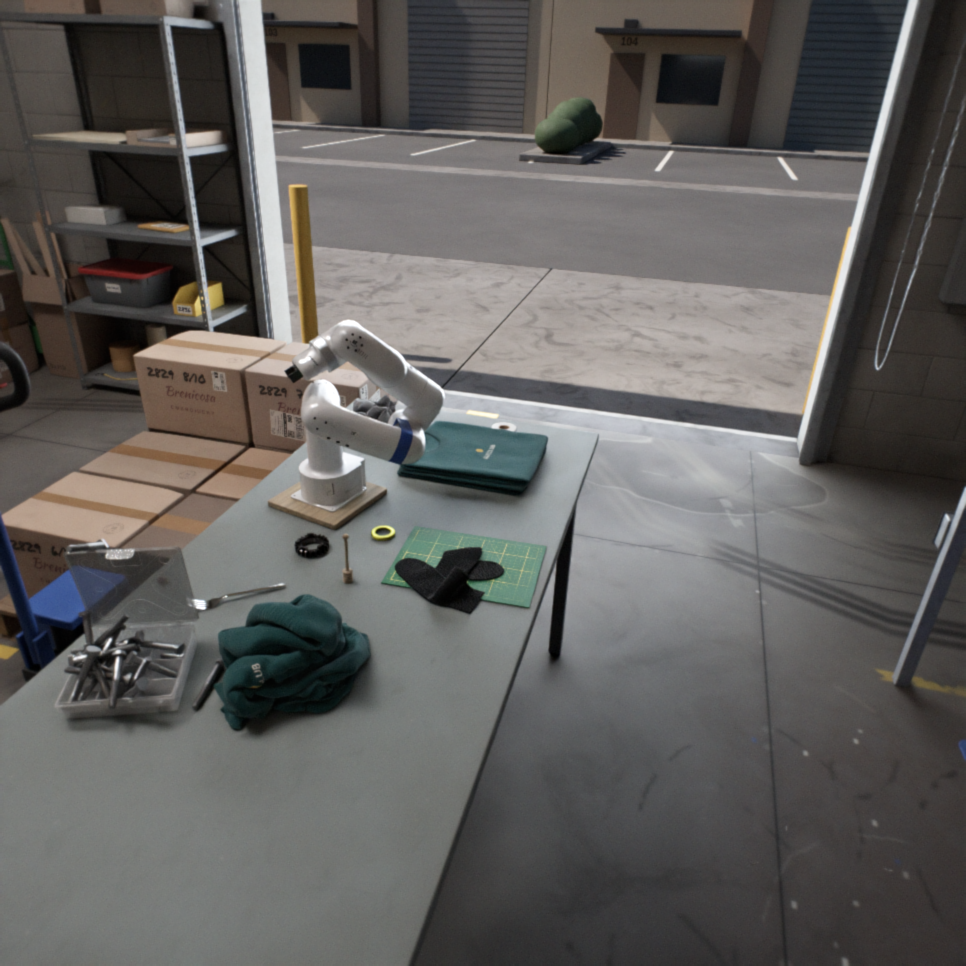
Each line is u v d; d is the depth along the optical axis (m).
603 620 2.671
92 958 0.856
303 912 0.911
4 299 4.300
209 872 0.952
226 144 3.852
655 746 2.174
